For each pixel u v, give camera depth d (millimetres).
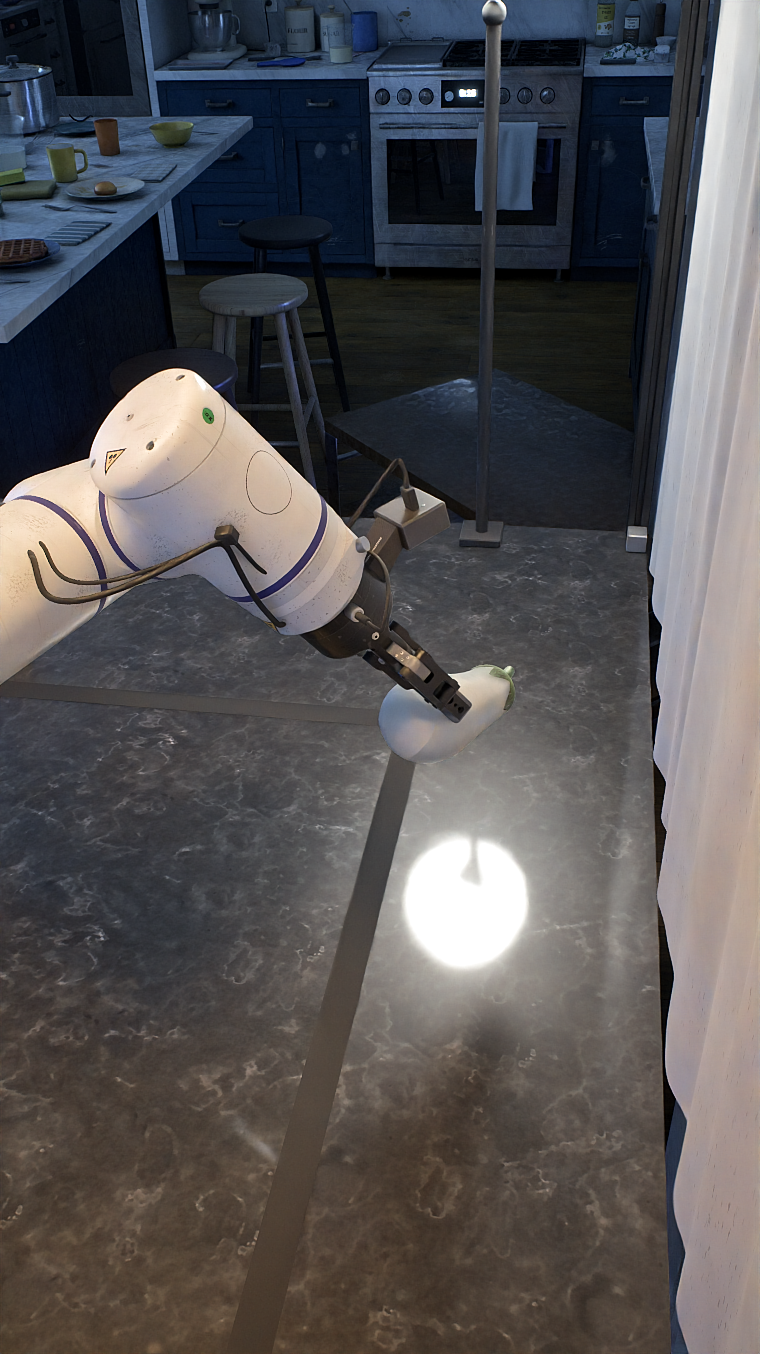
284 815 1262
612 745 1339
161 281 4652
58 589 789
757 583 714
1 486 3437
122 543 816
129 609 1610
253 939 1122
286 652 1513
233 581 811
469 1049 1013
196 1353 817
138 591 1648
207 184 5462
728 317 1005
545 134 5084
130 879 1192
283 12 5532
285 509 792
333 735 1371
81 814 1274
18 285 2734
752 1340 584
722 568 909
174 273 5807
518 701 1412
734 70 1059
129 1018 1052
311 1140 947
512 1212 893
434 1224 887
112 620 1589
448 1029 1031
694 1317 785
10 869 1209
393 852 1211
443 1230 883
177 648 1529
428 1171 922
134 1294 852
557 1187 908
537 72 4922
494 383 3393
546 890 1161
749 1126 649
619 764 1312
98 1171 932
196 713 1414
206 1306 843
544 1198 901
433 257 5475
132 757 1350
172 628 1568
